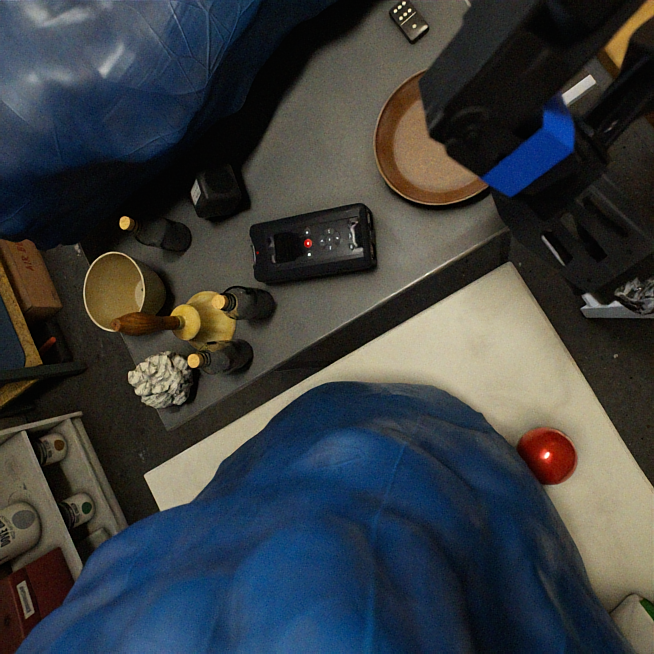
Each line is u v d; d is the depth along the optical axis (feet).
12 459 4.622
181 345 1.949
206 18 1.266
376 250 1.645
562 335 3.597
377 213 1.639
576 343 3.565
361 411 1.305
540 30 0.596
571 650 0.831
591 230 0.836
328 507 0.793
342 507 0.790
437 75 0.696
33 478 4.527
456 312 1.654
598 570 1.529
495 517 0.998
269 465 1.101
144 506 5.081
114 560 0.935
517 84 0.624
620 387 3.470
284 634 0.441
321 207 1.710
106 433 5.226
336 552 0.555
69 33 1.219
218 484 1.268
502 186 0.775
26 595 4.027
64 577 4.329
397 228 1.617
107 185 1.542
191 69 1.308
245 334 1.842
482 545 0.859
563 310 3.588
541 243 0.910
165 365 1.775
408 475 0.922
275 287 1.788
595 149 0.803
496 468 1.139
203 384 1.919
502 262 3.252
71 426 5.120
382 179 1.628
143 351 2.019
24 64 1.195
